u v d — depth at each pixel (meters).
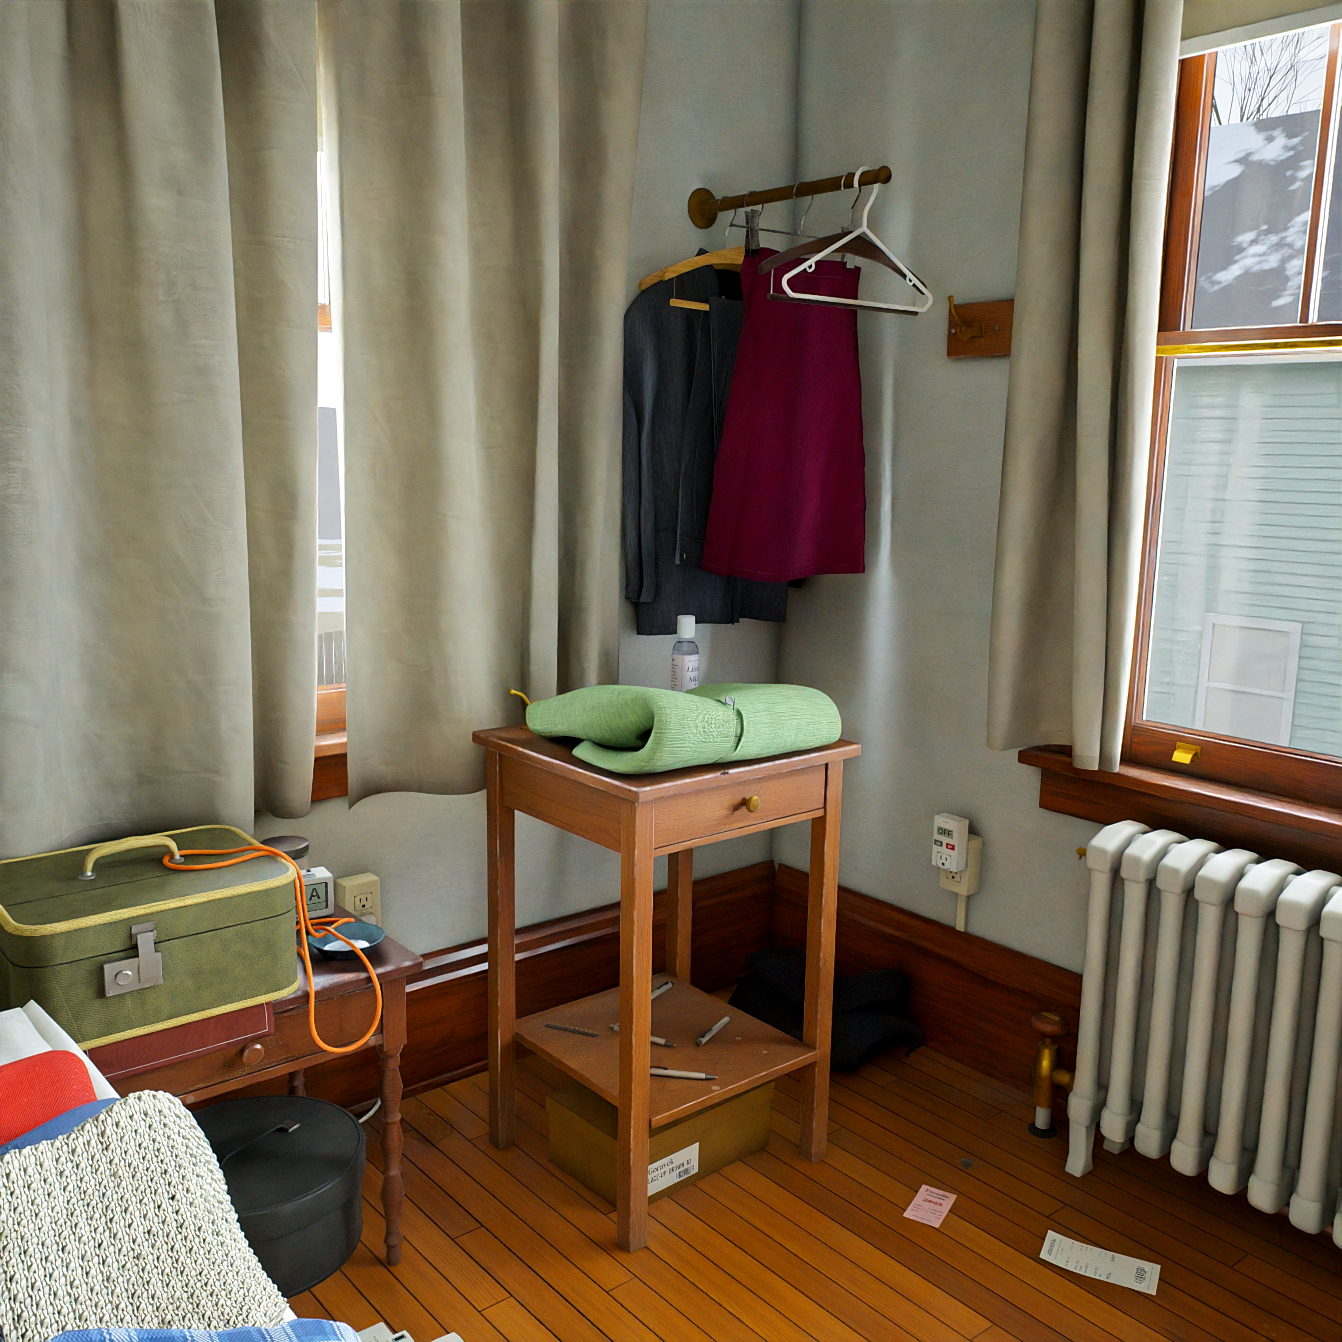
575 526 2.390
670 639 2.770
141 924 1.610
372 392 2.134
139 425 1.873
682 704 1.885
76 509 1.882
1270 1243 2.084
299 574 2.017
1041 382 2.180
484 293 2.260
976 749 2.581
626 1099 1.984
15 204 1.680
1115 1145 2.337
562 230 2.328
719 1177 2.234
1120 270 2.133
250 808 1.997
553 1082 2.549
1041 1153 2.329
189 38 1.809
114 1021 1.610
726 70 2.637
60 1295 0.864
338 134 1.985
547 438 2.266
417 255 2.084
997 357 2.451
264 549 2.028
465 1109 2.443
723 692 2.048
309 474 2.002
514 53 2.163
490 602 2.340
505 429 2.320
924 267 2.560
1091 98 2.027
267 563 2.031
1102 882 2.167
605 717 1.969
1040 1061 2.365
